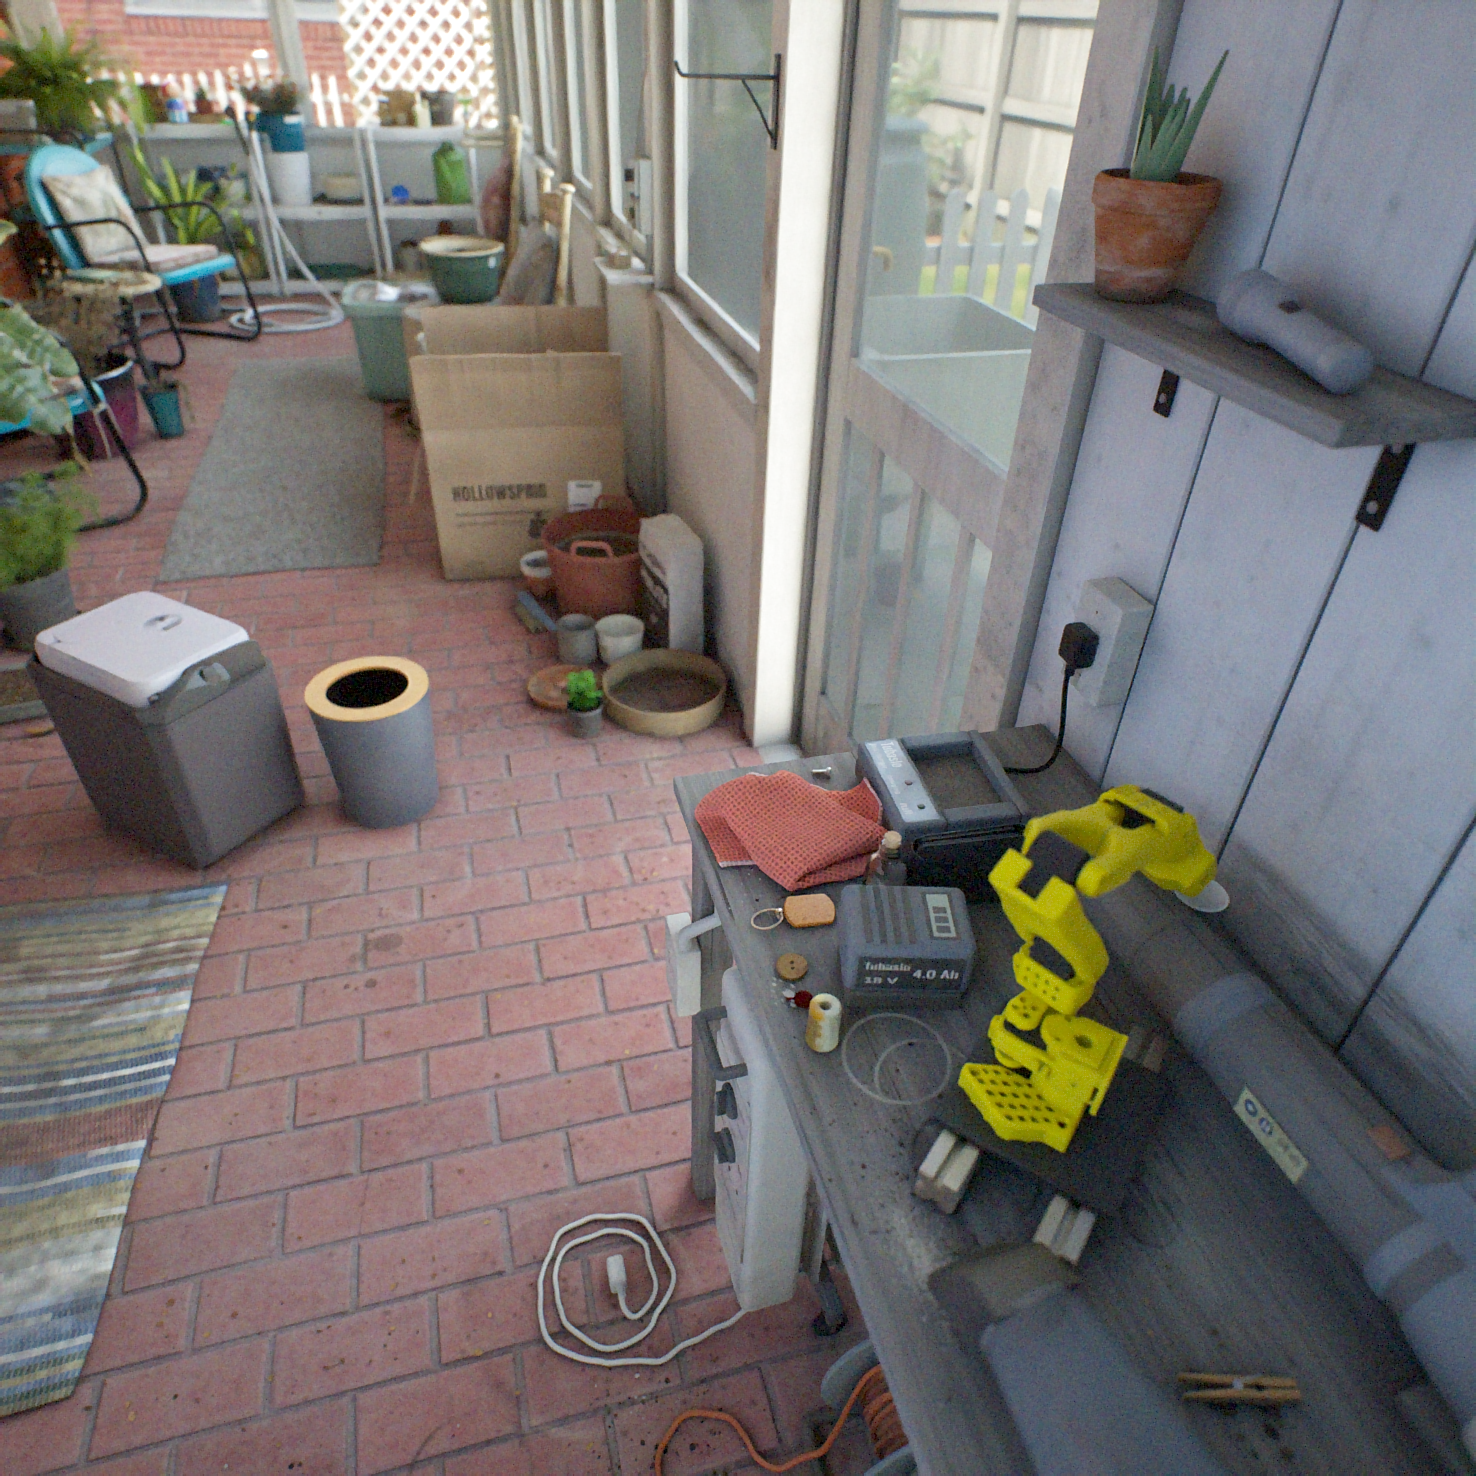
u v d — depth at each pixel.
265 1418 1.303
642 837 2.243
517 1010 1.846
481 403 2.878
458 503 3.056
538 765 2.441
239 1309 1.410
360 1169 1.587
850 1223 0.715
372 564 3.274
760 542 2.217
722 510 2.600
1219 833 0.958
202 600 3.039
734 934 0.934
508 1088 1.713
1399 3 0.679
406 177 6.256
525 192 6.202
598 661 2.837
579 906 2.064
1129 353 0.989
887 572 1.902
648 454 3.475
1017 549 1.190
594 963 1.943
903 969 0.835
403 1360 1.365
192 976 1.871
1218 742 0.942
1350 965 0.828
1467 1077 0.738
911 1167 0.751
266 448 4.048
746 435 2.299
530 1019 1.830
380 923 2.008
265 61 7.279
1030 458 1.138
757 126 2.148
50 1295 1.407
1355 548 0.769
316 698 2.098
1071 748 1.182
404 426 4.325
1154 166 0.806
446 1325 1.402
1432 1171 0.637
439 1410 1.318
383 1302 1.426
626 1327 1.409
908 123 1.587
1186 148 0.794
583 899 2.084
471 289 3.986
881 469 1.846
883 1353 0.648
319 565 3.238
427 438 2.928
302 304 5.849
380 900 2.059
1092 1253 0.703
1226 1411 0.625
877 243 1.753
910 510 1.732
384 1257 1.476
